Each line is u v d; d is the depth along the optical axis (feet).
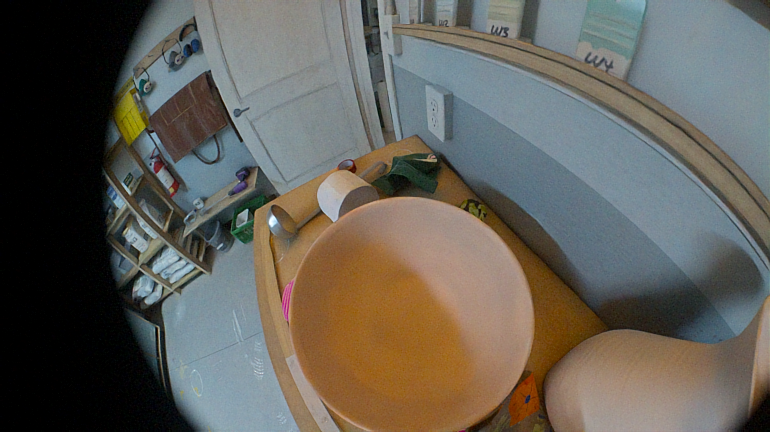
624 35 0.306
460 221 0.984
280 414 1.291
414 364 0.728
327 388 0.414
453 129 1.440
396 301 0.955
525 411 0.479
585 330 0.886
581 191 0.793
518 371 0.511
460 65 1.062
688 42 0.237
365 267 0.990
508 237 1.314
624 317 0.777
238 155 3.285
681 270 0.474
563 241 1.001
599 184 0.706
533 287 1.084
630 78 0.421
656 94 0.378
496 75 0.895
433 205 1.000
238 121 2.669
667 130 0.293
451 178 1.653
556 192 0.916
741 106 0.180
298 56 3.004
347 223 0.912
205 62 1.552
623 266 0.720
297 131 3.978
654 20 0.280
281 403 1.483
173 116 1.276
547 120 0.790
